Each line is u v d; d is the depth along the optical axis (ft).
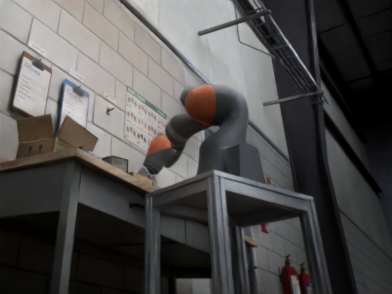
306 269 16.860
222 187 4.280
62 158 4.982
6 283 5.919
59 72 8.220
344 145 33.346
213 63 15.343
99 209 5.077
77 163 4.998
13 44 7.437
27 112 7.089
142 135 9.944
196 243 6.689
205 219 5.353
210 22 16.461
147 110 10.482
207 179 4.367
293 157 19.927
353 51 39.327
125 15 11.074
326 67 39.860
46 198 4.935
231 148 5.023
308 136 20.008
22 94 7.123
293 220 17.407
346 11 35.167
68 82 8.211
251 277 7.974
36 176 5.214
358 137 43.507
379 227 36.333
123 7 11.112
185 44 13.757
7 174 5.546
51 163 5.157
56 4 8.810
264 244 14.067
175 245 6.734
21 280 6.129
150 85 11.023
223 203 4.189
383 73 42.292
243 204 5.115
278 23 24.093
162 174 10.170
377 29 36.853
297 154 19.890
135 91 10.292
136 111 10.050
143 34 11.574
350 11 34.200
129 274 8.087
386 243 36.825
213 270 3.888
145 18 11.873
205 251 6.844
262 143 17.165
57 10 8.771
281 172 18.091
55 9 8.726
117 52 10.199
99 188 5.194
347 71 41.891
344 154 33.001
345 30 36.873
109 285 7.559
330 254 17.180
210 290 10.316
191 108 5.583
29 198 5.095
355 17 35.718
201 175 4.468
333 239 17.377
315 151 19.491
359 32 36.187
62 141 5.722
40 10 8.323
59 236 4.551
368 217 33.184
